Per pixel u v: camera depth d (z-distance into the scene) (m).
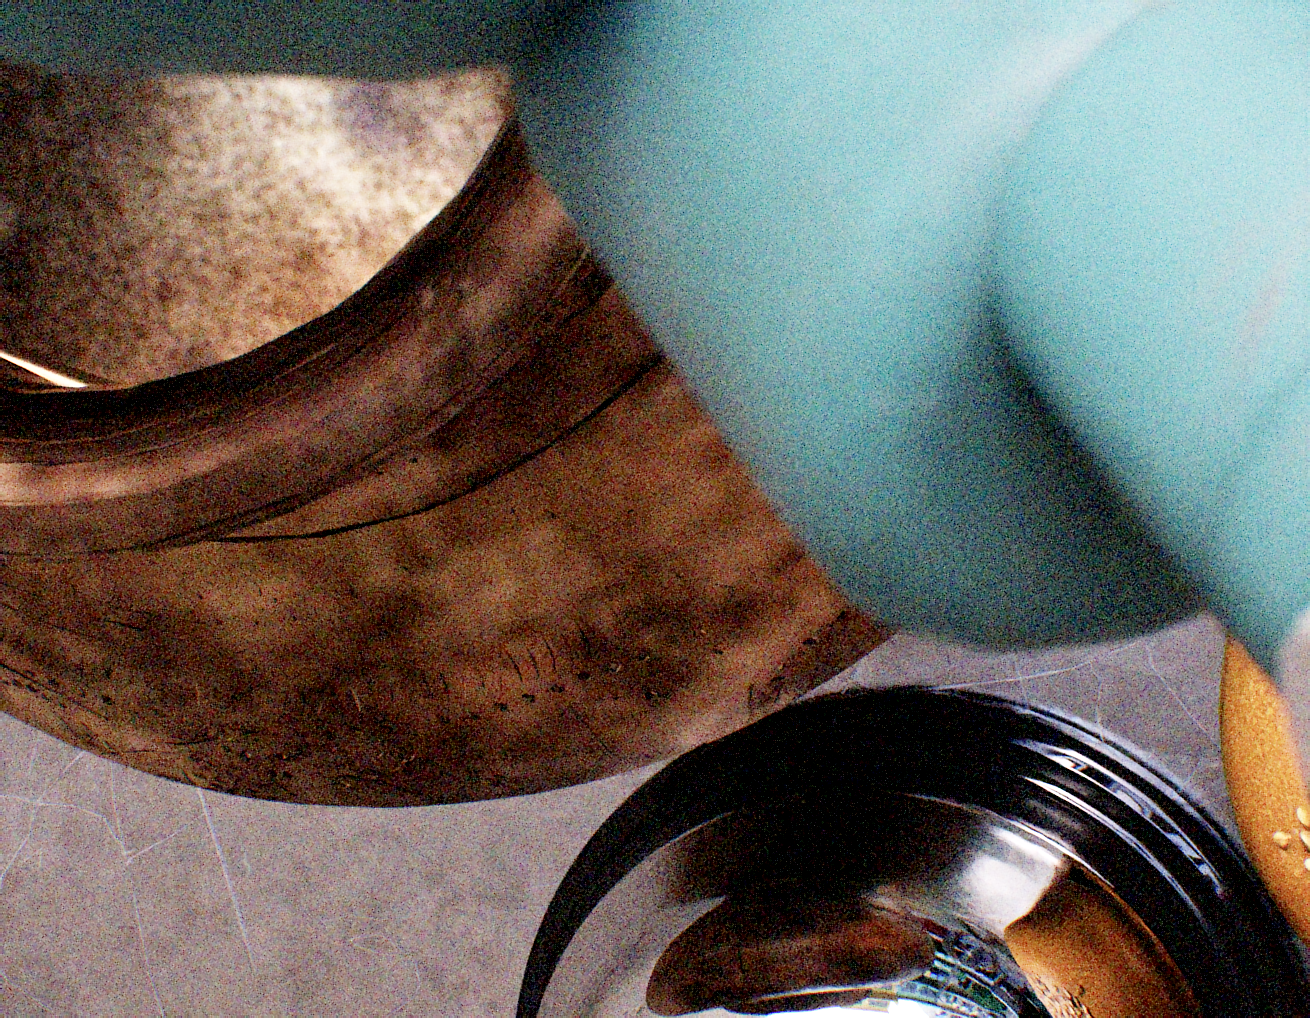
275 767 0.239
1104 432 0.061
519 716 0.230
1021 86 0.063
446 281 0.184
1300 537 0.056
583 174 0.076
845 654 0.232
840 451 0.067
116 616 0.232
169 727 0.238
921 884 0.266
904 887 0.265
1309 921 0.271
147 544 0.190
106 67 0.066
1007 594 0.072
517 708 0.229
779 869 0.270
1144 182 0.060
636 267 0.074
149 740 0.241
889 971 0.258
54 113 0.300
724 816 0.286
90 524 0.191
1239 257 0.058
